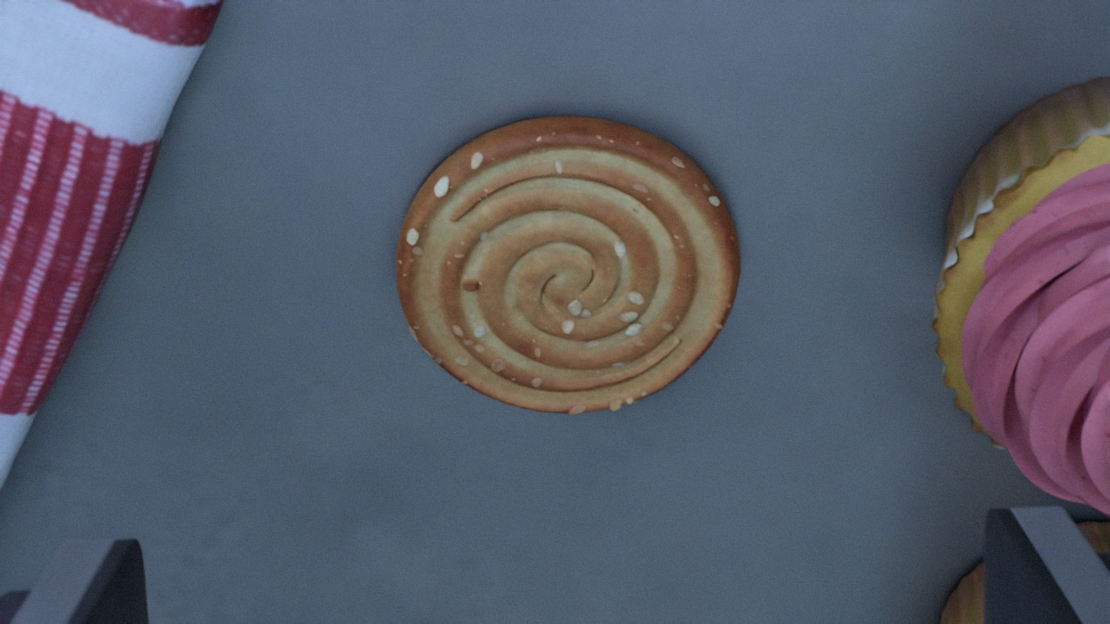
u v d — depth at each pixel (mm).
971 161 372
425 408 398
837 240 380
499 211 368
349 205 375
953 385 362
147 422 399
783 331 390
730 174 373
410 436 401
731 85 363
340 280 383
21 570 417
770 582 421
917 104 366
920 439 403
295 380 394
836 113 366
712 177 373
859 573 421
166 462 404
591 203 367
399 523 412
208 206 374
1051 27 358
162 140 367
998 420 356
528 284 375
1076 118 350
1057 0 356
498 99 364
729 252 373
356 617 425
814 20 357
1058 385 336
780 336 391
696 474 407
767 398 398
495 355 385
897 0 355
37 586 207
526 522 413
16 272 362
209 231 377
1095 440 331
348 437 401
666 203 368
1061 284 338
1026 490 410
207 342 389
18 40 340
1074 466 340
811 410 400
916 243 381
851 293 386
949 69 362
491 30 357
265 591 421
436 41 358
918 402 399
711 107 366
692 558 418
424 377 394
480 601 423
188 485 407
